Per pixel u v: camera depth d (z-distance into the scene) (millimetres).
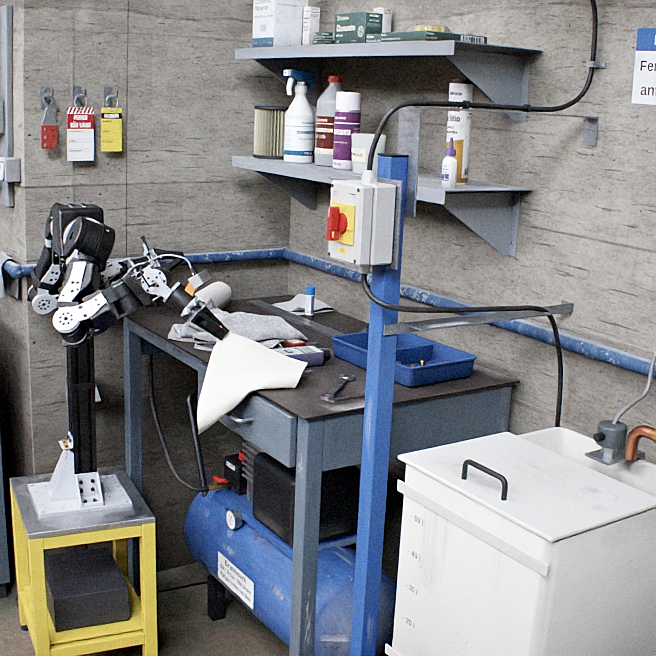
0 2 2598
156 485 2968
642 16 1800
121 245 2722
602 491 1587
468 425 2140
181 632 2697
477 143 2248
